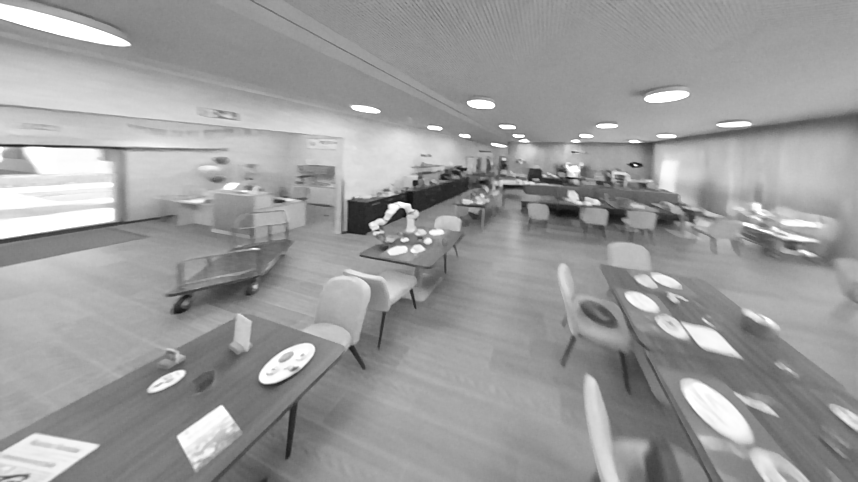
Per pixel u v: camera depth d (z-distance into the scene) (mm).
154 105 1955
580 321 1537
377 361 1526
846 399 897
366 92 2601
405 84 2255
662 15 1078
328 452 1058
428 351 1614
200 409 806
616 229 4523
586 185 7067
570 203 4621
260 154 6017
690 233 4369
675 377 968
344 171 3866
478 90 2398
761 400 883
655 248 3601
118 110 1792
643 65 1655
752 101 2554
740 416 815
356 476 982
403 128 5421
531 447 1095
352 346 1393
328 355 1033
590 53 1487
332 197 5681
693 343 1154
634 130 5365
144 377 913
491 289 2383
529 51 1489
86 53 1649
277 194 6452
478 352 1616
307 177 6090
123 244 3248
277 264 2791
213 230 3832
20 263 2661
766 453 722
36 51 1494
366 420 1189
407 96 2725
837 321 2031
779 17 1071
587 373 1479
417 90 2457
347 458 1039
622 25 1167
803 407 864
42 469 645
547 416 1228
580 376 1458
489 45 1414
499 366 1513
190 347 1056
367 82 2227
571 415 1236
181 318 1867
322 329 1409
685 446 1114
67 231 3581
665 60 1563
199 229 3927
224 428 753
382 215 4255
